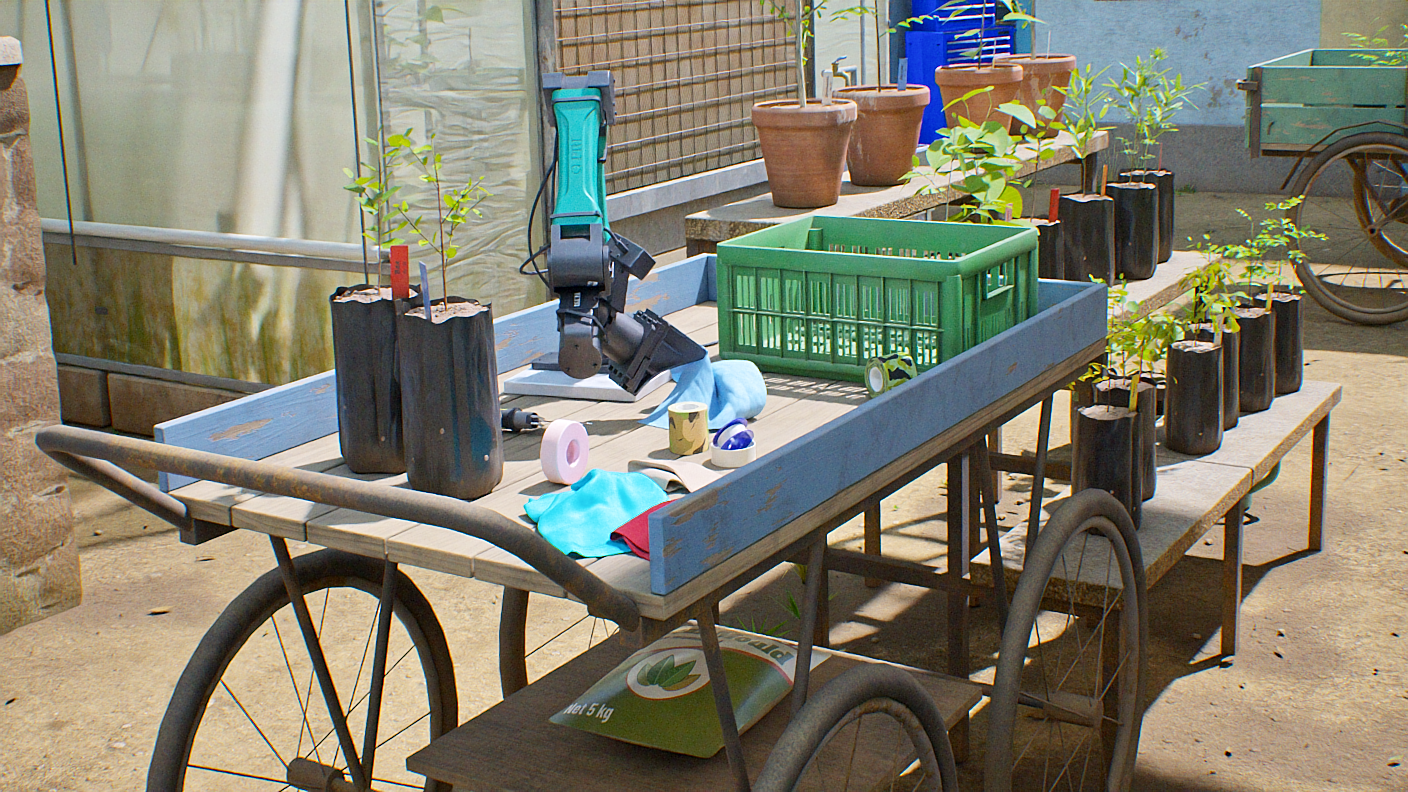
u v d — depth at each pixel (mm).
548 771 2375
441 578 4190
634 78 5632
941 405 2207
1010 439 5108
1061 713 2560
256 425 2217
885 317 2436
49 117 5528
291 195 4979
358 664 3692
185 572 4292
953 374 2230
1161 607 3810
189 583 4211
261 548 4456
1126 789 2762
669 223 5891
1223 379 3676
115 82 5316
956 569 3054
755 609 3898
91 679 3672
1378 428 5052
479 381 2010
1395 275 7168
